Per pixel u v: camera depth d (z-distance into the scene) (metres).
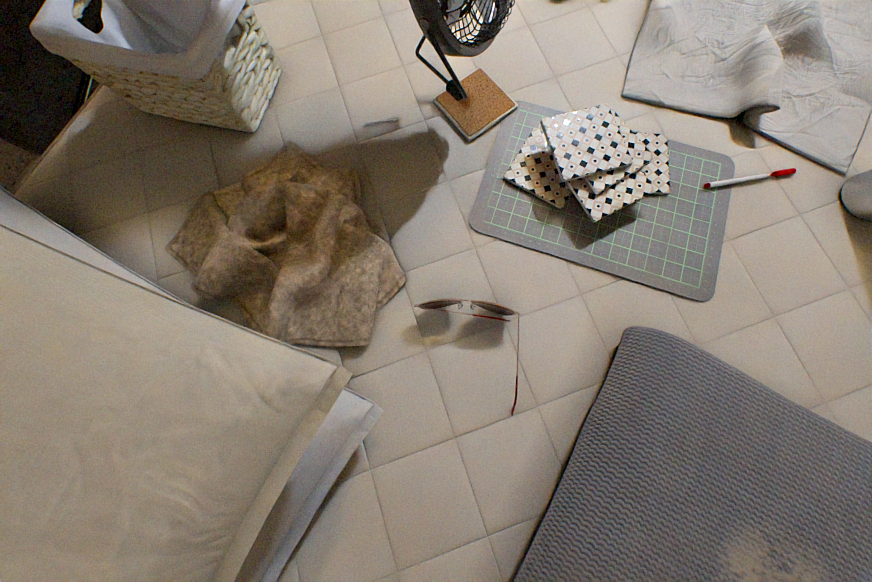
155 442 0.199
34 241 0.282
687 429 0.319
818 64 0.499
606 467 0.322
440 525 0.383
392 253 0.454
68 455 0.189
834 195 0.459
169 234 0.481
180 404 0.207
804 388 0.403
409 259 0.460
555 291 0.442
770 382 0.406
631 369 0.359
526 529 0.379
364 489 0.395
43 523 0.180
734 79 0.491
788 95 0.494
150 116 0.531
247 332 0.255
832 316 0.422
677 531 0.299
